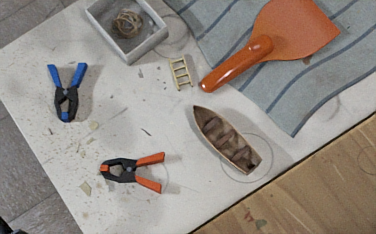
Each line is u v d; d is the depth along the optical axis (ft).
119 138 2.357
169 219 2.260
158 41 2.408
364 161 2.160
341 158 2.172
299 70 2.333
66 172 2.349
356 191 2.139
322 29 2.337
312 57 2.338
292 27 2.354
